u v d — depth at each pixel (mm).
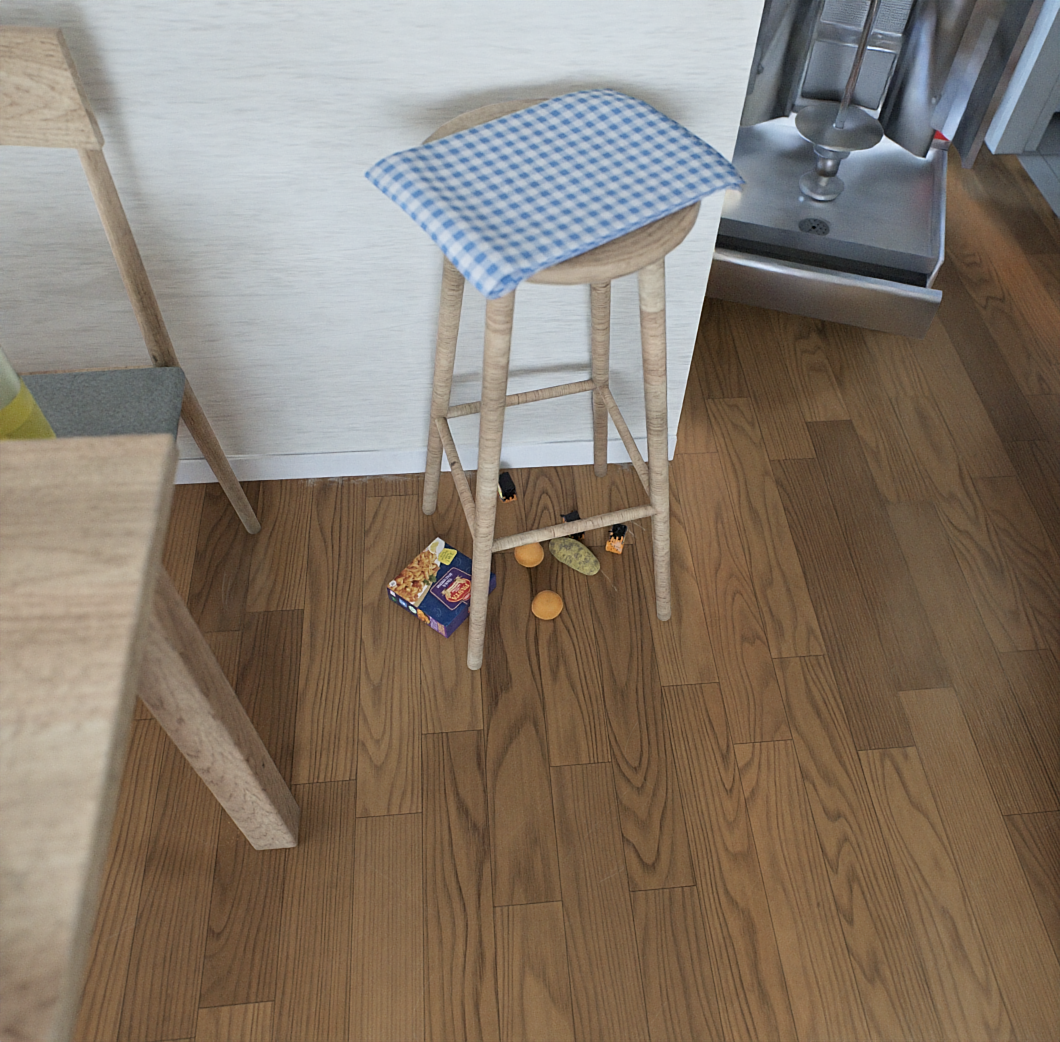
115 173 1184
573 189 971
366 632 1502
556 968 1218
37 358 1413
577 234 923
